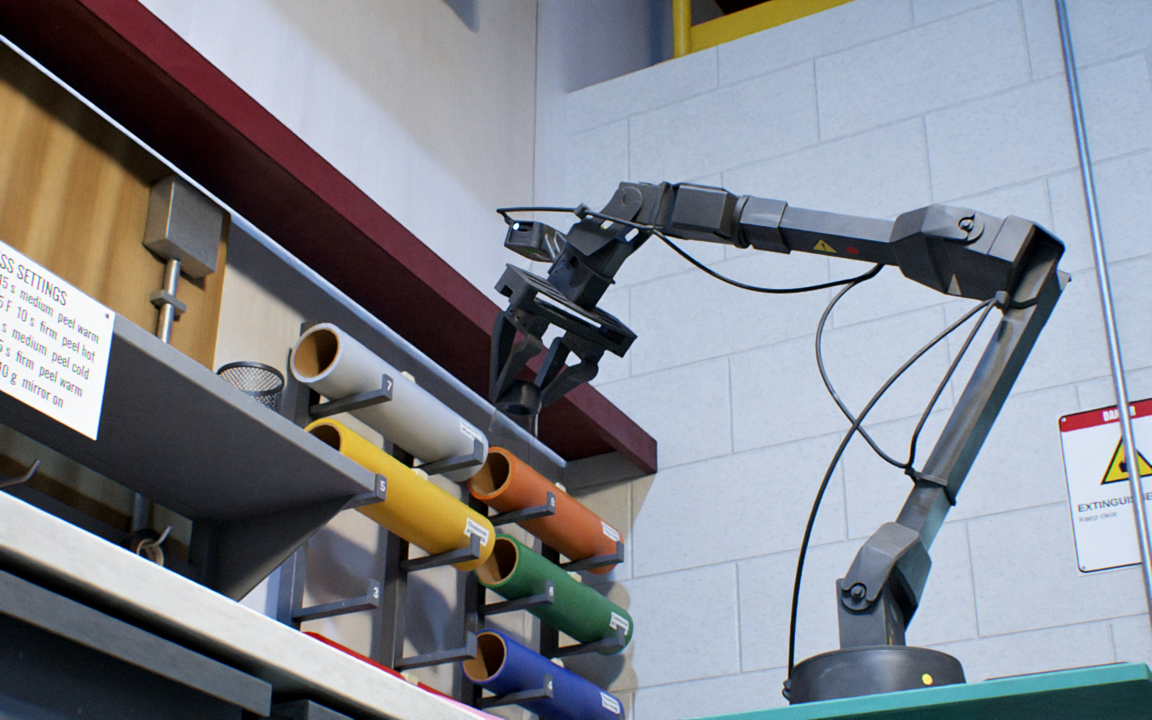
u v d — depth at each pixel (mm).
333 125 2721
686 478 3041
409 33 3017
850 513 2852
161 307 2182
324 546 2451
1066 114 2963
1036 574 2650
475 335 2614
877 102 3175
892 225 1356
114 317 1683
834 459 1217
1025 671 2595
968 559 2715
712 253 3220
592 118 3518
